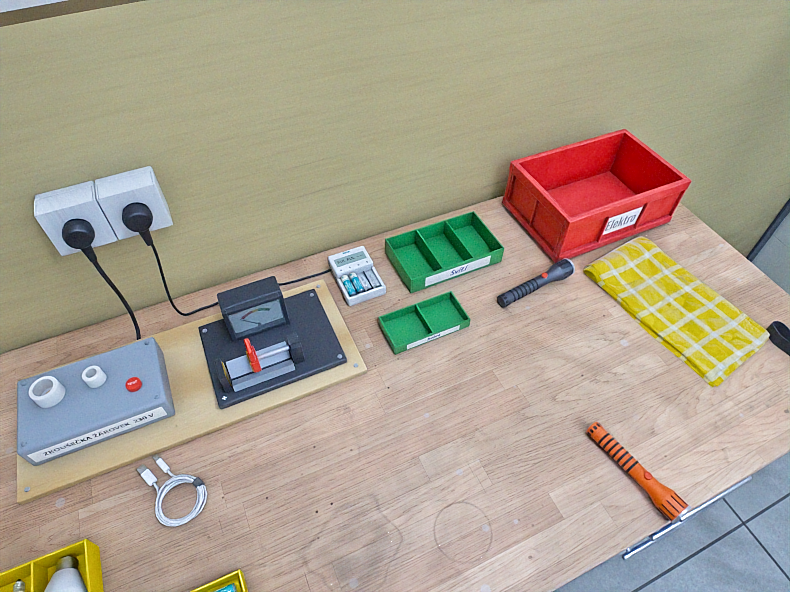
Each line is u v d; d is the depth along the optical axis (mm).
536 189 999
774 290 991
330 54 773
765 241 2094
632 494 742
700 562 1477
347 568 679
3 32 583
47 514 718
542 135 1096
